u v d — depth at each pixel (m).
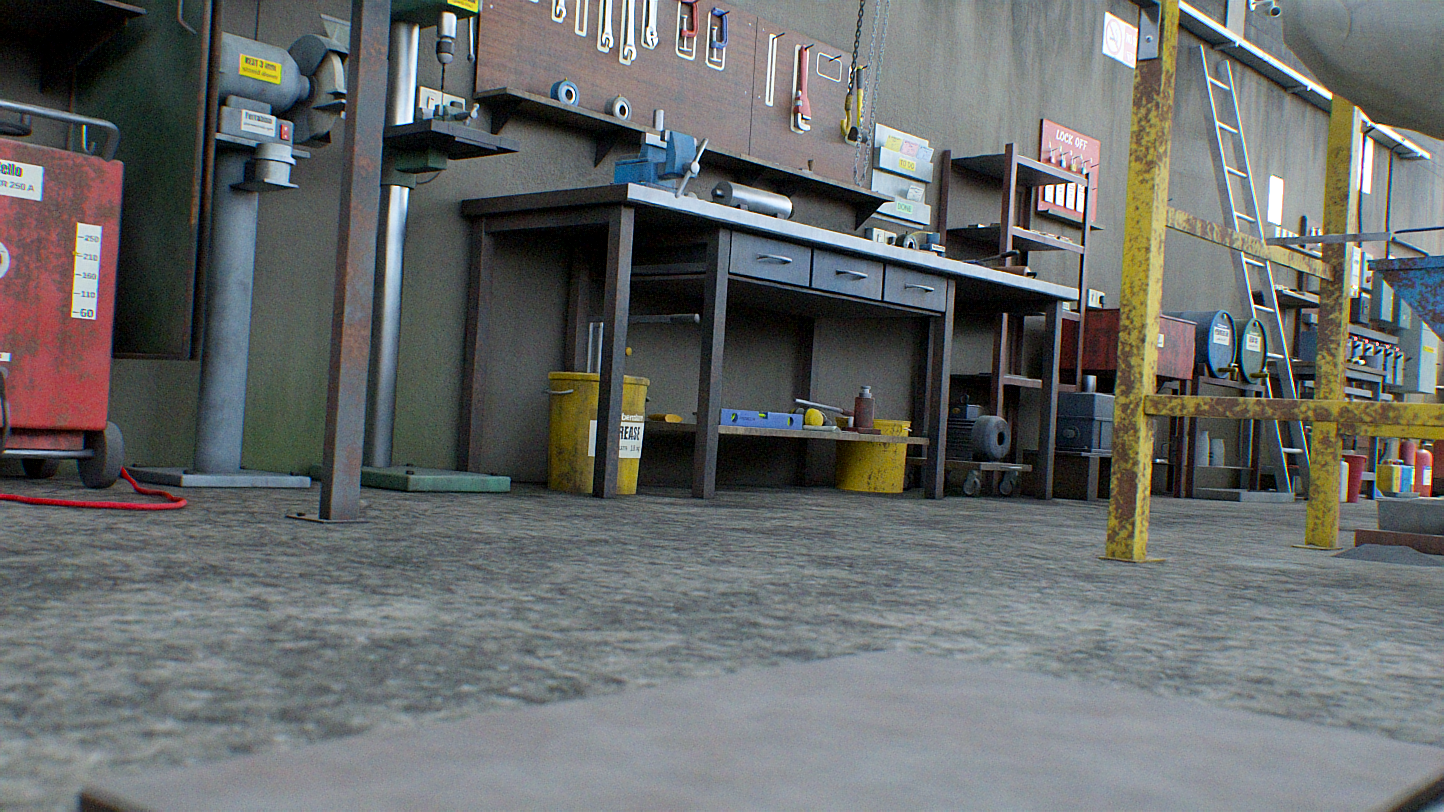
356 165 2.567
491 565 2.012
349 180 2.568
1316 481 3.638
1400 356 10.650
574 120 4.556
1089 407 6.017
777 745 0.902
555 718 0.942
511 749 0.849
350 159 2.569
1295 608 2.117
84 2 3.005
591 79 4.685
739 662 1.314
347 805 0.712
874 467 5.425
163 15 3.125
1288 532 4.336
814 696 1.076
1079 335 6.563
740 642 1.436
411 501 3.264
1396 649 1.720
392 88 3.971
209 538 2.158
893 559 2.511
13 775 0.800
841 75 5.705
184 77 3.045
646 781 0.793
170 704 1.000
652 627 1.503
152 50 3.153
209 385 3.452
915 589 2.039
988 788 0.826
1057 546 3.096
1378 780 0.919
